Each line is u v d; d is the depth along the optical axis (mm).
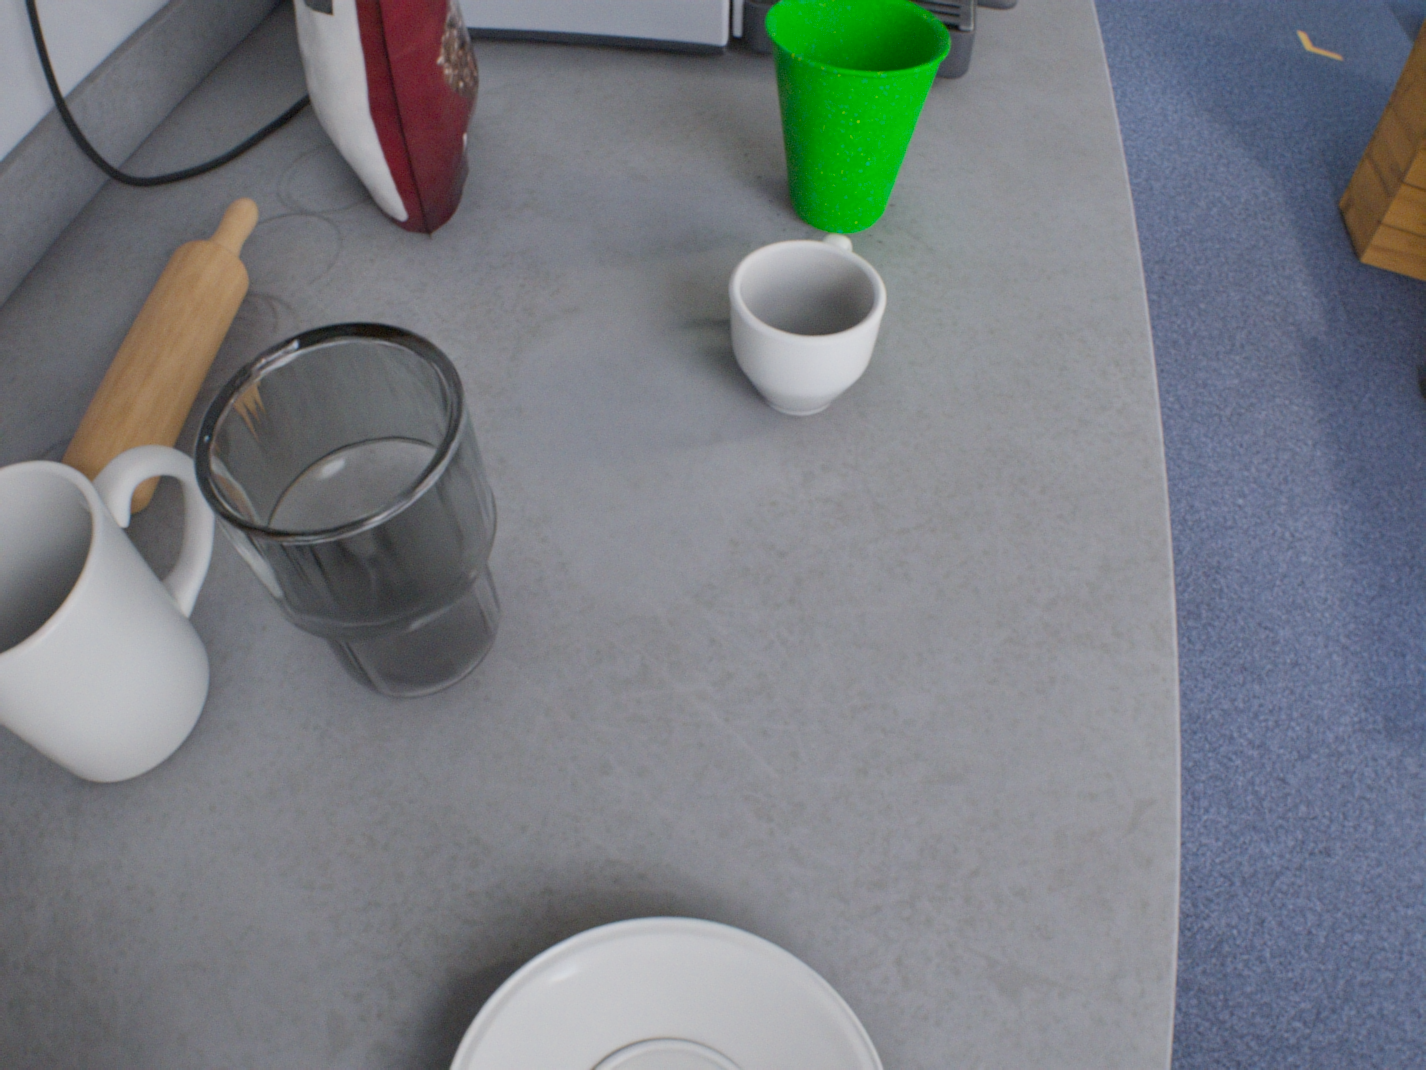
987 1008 285
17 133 472
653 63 591
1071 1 662
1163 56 2394
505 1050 265
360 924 301
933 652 357
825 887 309
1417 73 1631
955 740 338
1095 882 307
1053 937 297
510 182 519
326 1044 277
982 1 590
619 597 371
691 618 366
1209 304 1807
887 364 439
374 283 474
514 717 344
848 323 418
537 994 274
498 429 418
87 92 500
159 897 302
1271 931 1130
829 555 382
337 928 299
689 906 306
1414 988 1062
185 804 322
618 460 408
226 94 591
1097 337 451
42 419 427
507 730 341
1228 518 1511
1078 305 464
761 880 311
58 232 508
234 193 523
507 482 402
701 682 351
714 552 383
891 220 499
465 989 290
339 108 445
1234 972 1104
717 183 516
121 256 496
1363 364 1725
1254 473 1565
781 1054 269
